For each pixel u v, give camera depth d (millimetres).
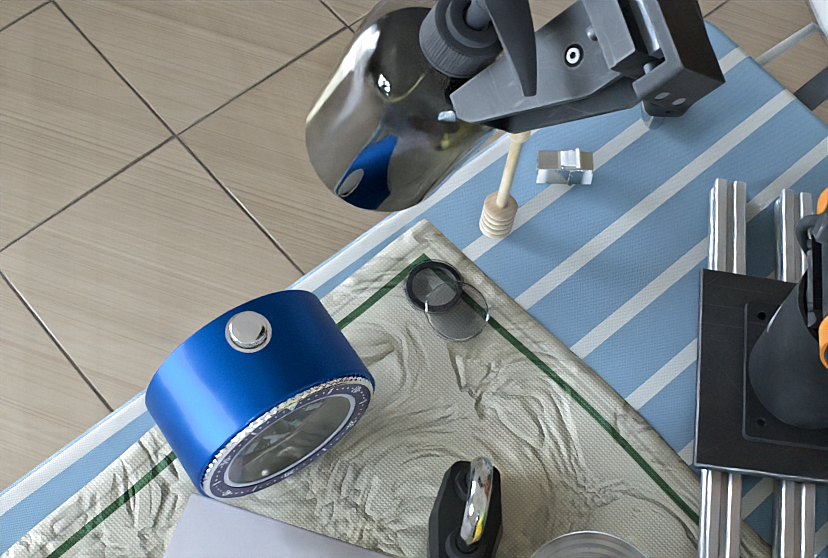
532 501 828
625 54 483
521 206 925
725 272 884
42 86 1994
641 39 487
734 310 872
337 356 752
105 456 817
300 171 1965
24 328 1813
